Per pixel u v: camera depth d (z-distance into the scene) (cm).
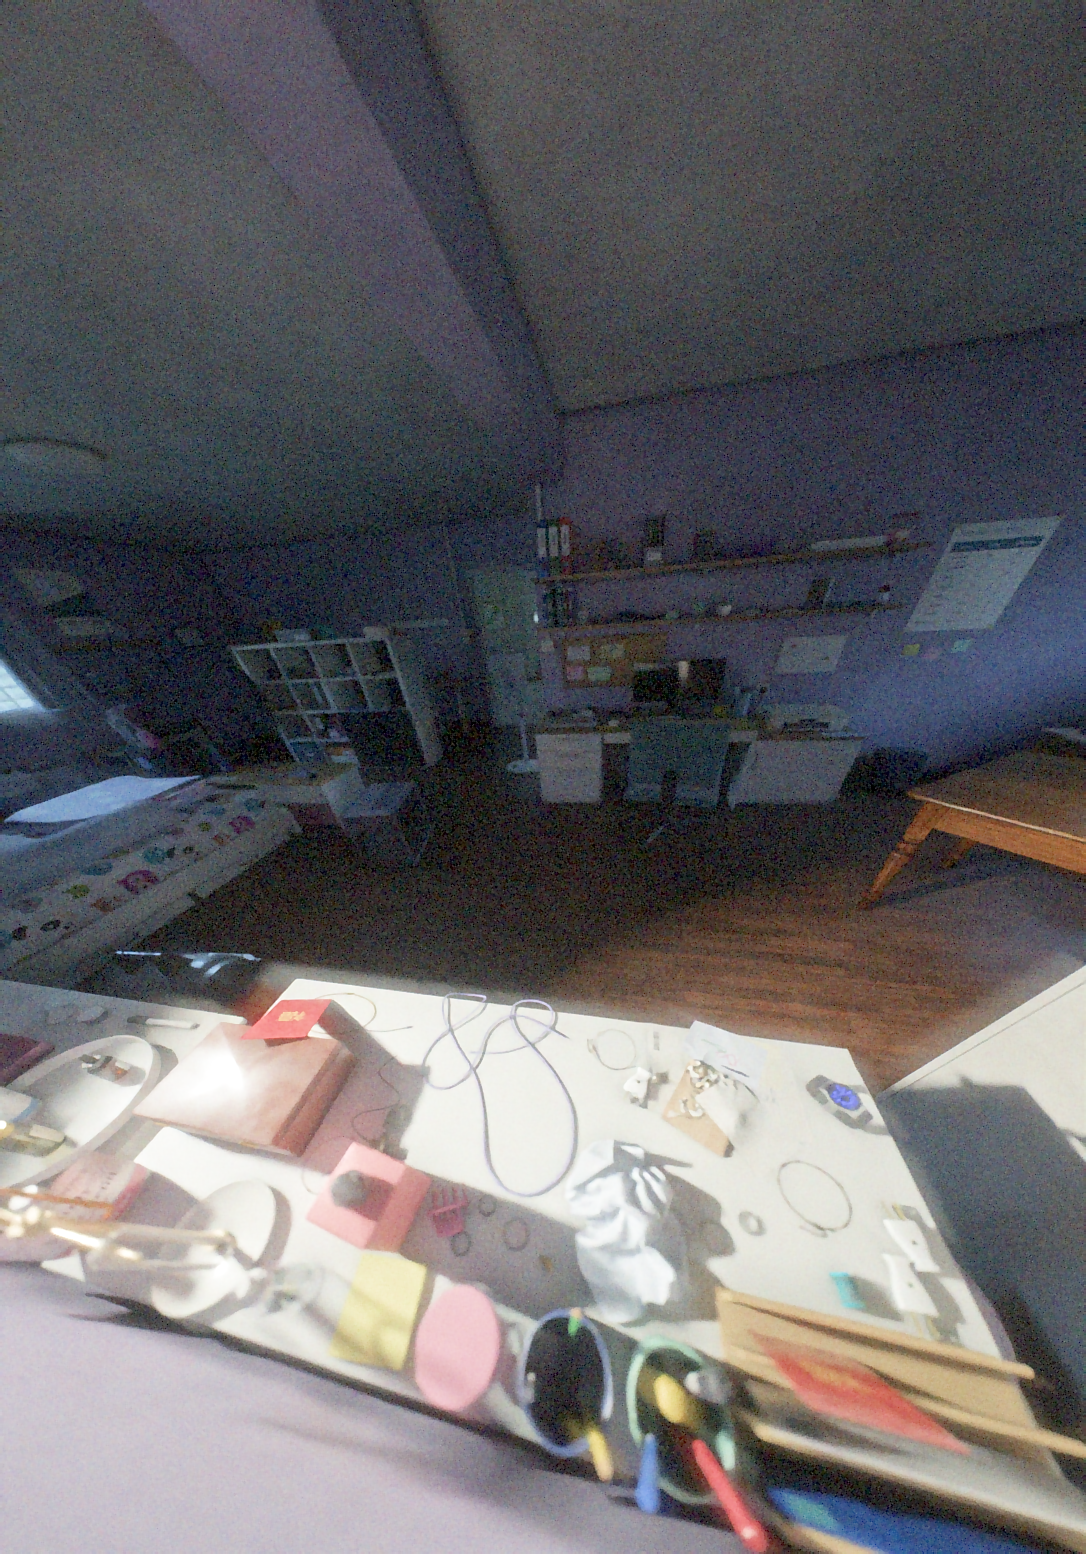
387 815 207.5
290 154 59.1
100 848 179.2
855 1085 58.3
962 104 81.9
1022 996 134.1
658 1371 34.9
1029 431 174.3
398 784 240.1
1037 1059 65.8
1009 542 198.3
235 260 104.0
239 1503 22.4
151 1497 21.3
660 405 187.9
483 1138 55.1
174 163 82.0
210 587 457.4
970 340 161.4
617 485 209.5
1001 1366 33.8
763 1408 32.0
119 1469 22.6
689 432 192.2
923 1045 121.9
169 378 148.3
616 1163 51.3
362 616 460.0
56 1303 42.7
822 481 195.4
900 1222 44.4
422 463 243.5
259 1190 51.2
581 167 88.3
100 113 73.5
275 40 47.7
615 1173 50.6
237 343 133.3
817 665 249.2
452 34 66.9
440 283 83.4
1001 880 186.9
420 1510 25.6
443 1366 34.4
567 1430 33.9
